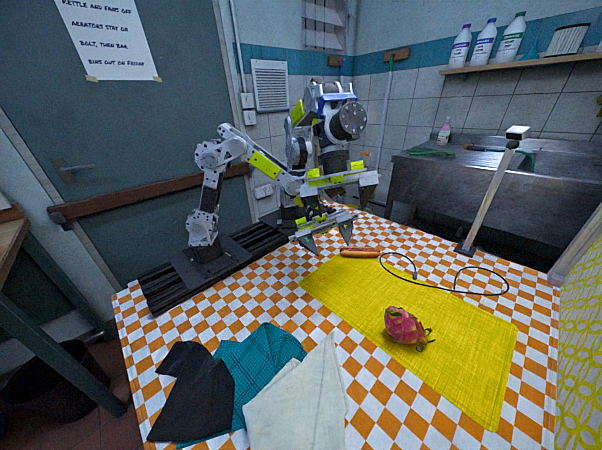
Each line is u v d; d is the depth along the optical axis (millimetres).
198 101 1242
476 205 1151
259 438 372
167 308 634
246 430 392
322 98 428
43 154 927
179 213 1395
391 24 1625
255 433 375
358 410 415
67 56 877
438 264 753
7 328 636
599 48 995
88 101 959
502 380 443
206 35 1158
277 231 962
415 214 2041
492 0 1233
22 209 940
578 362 403
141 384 473
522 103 1295
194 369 481
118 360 1221
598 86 1089
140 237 1293
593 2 1017
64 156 970
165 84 1116
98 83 960
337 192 633
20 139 873
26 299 1032
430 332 509
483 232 1691
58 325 1174
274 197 1881
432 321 565
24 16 782
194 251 736
